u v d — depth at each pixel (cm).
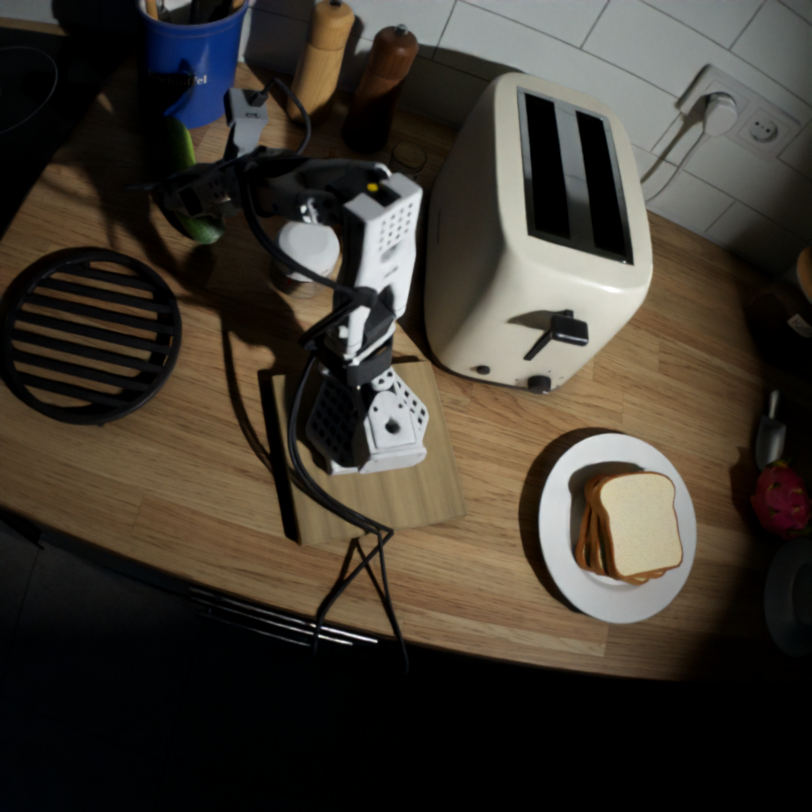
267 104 78.0
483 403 67.7
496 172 55.5
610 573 59.0
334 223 43.6
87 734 117.3
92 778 112.9
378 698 136.2
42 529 98.3
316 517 57.6
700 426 73.3
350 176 43.6
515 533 62.7
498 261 53.5
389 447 54.4
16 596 126.0
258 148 50.5
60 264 61.3
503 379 66.5
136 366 59.1
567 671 60.4
